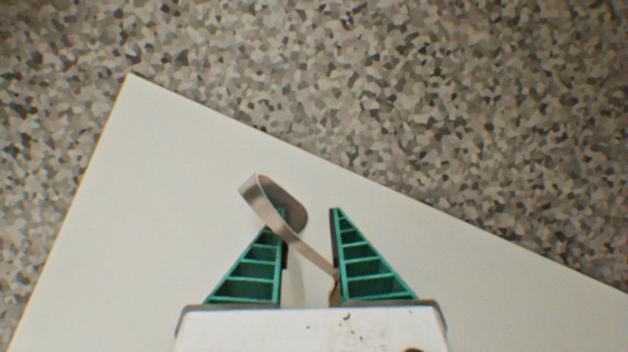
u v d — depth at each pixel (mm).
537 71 185
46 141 179
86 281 179
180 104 177
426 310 95
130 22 178
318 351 86
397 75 183
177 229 179
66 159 179
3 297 181
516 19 184
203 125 178
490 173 187
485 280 186
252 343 88
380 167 185
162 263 180
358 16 181
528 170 187
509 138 186
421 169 185
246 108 181
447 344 88
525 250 186
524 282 186
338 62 182
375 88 183
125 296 180
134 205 178
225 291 133
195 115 178
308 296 183
